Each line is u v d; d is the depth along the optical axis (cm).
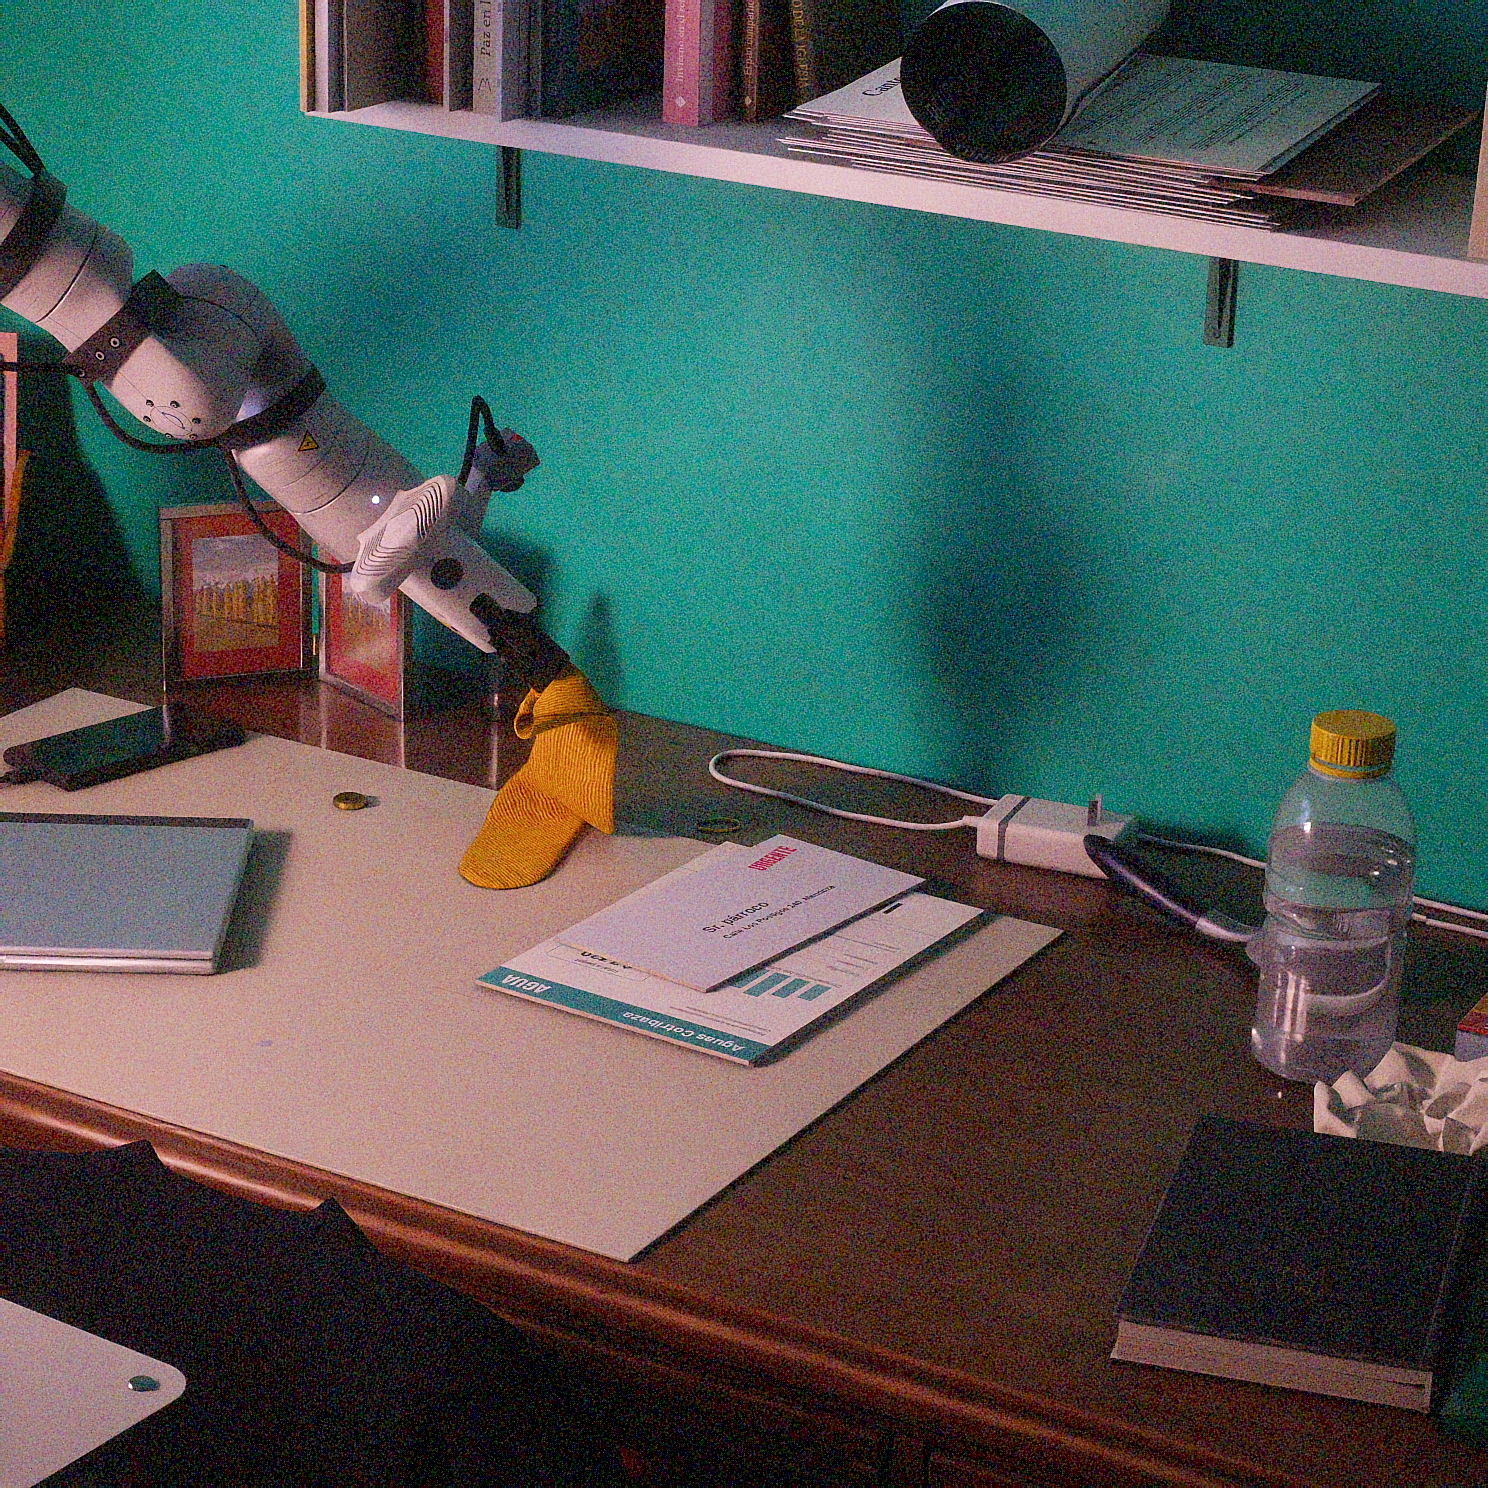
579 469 283.6
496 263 282.1
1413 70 242.3
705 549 280.0
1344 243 223.3
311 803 264.0
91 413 306.1
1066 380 261.0
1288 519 255.6
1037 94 239.7
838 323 268.8
